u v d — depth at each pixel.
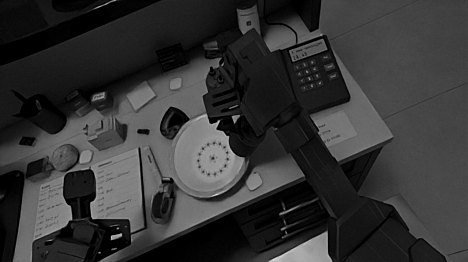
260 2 0.917
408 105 1.527
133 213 0.710
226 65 0.393
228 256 1.349
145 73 0.944
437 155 1.380
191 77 0.897
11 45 0.608
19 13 0.646
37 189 0.811
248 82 0.369
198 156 0.752
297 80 0.758
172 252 1.410
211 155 0.745
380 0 1.911
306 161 0.365
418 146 1.416
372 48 1.744
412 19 1.785
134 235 0.692
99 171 0.787
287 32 0.904
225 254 1.356
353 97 0.750
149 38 0.878
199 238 1.361
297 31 0.898
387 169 1.393
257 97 0.356
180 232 0.675
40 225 0.746
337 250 0.354
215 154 0.744
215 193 0.649
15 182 0.829
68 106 0.941
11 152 0.894
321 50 0.772
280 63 0.742
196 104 0.842
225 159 0.732
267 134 0.748
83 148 0.847
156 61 0.951
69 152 0.811
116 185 0.756
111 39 0.840
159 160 0.777
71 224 0.439
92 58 0.865
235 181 0.653
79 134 0.876
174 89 0.881
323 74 0.752
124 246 0.507
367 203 0.362
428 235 0.718
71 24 0.613
